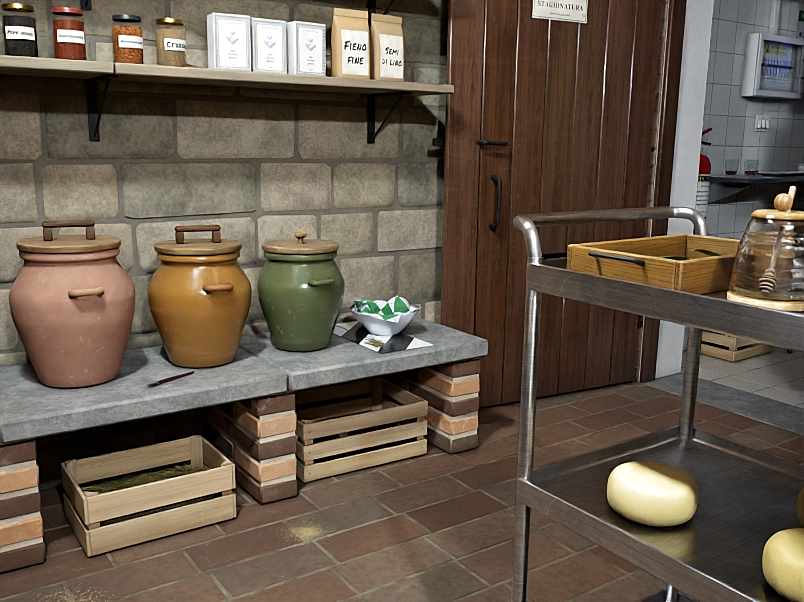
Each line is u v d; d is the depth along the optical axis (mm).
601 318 3355
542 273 1169
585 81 3079
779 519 1183
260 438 2257
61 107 2230
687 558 1067
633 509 1149
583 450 2750
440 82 2945
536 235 1191
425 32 2868
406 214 2965
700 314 952
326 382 2309
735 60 3929
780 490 1283
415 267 3033
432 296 3107
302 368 2286
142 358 2363
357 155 2803
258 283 2437
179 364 2268
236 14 2466
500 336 3114
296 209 2705
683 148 3434
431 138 2968
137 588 1869
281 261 2383
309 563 1989
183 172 2458
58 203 2270
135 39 2132
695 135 3465
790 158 4359
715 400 3310
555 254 3215
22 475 1900
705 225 1422
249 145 2567
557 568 1983
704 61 3410
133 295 2127
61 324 1974
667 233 3476
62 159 2259
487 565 1993
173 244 2246
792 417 3116
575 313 3279
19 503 1909
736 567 1046
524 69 2934
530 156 3021
